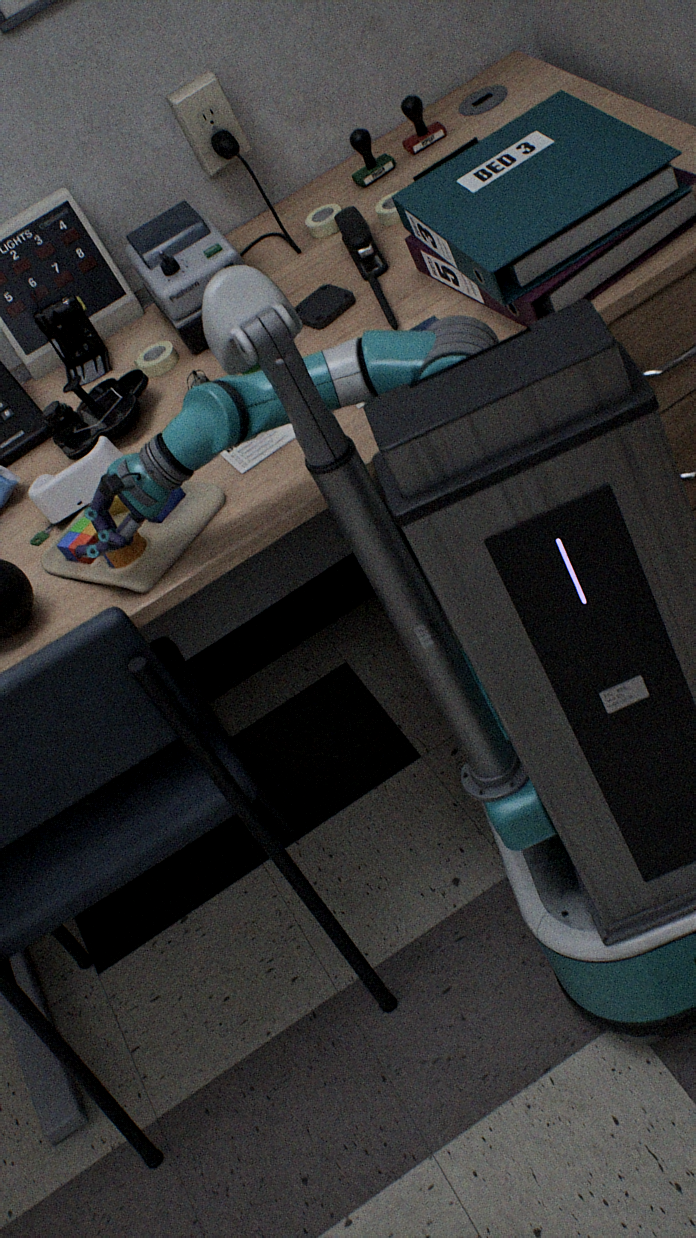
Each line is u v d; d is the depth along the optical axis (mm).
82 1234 2152
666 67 2143
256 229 2373
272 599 2784
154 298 2228
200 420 1696
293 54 2318
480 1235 1927
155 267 2169
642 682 1600
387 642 2752
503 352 1418
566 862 1948
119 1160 2211
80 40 2189
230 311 1466
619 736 1643
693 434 2050
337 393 1651
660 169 1862
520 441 1410
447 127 2357
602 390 1393
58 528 1999
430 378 1451
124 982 2437
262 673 2827
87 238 2267
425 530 1433
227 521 1863
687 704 1632
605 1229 1872
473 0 2392
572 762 1657
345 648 2785
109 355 2275
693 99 2127
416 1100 2089
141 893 2557
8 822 1824
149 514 1755
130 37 2214
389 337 1634
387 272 2128
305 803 2553
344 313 2097
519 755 1638
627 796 1702
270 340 1434
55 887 1960
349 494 1547
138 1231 2121
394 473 1406
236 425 1687
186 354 2188
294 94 2348
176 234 2174
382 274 2127
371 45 2360
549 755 1644
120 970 2458
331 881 2414
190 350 2169
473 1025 2134
